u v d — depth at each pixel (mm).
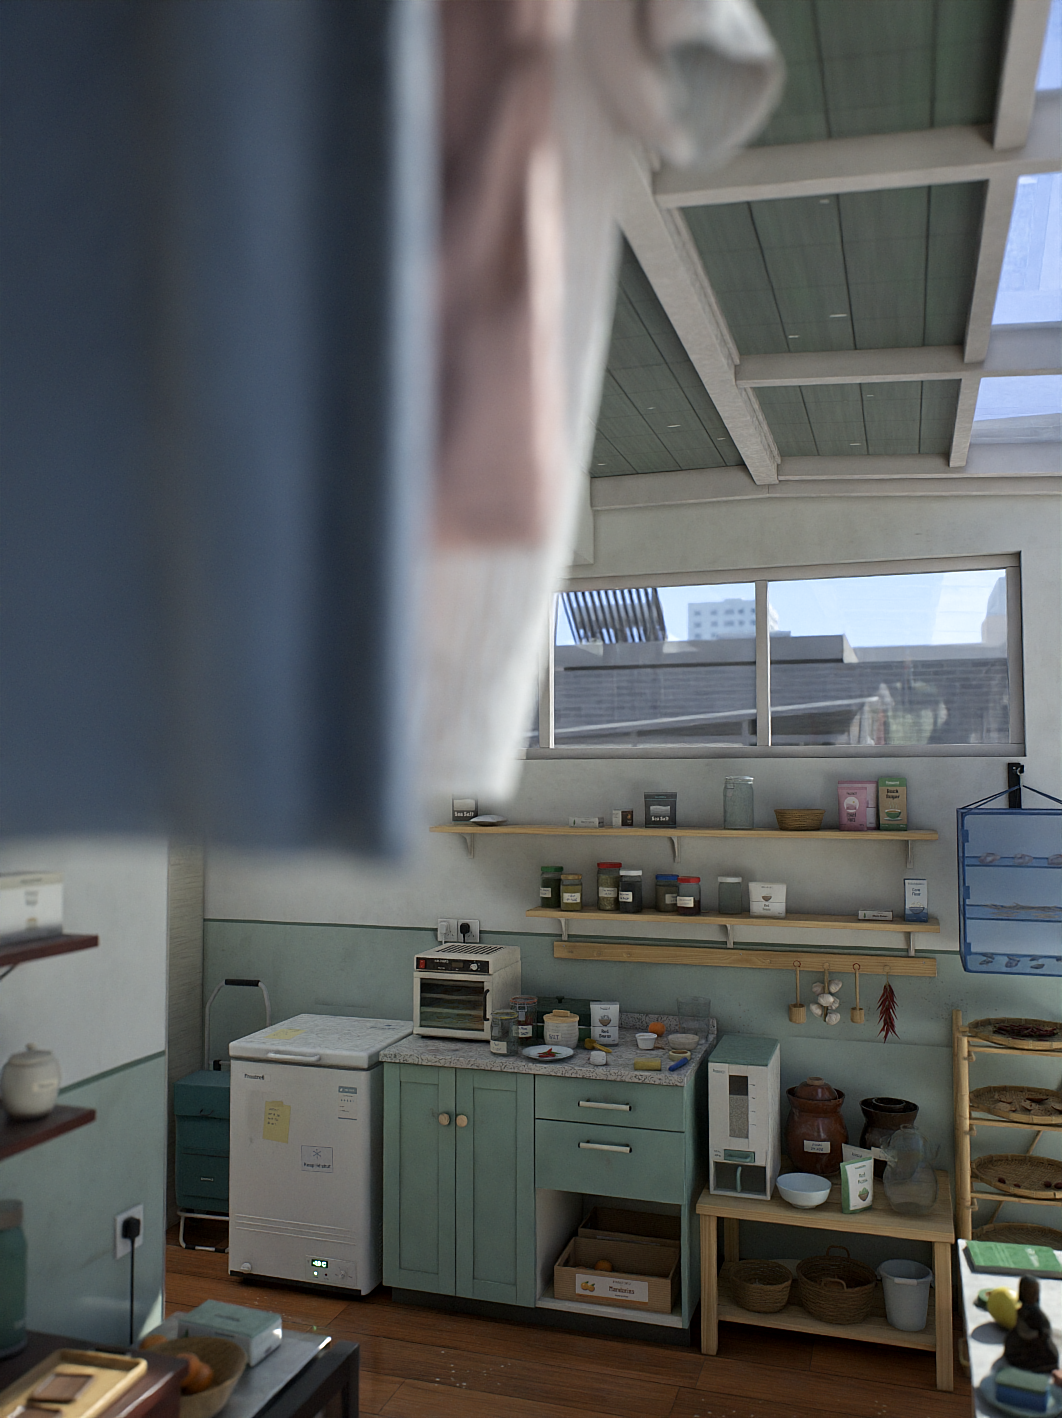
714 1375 3404
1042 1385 1864
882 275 2482
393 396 400
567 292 723
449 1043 3962
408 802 391
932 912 3896
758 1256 4020
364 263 421
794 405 3421
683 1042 3791
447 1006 4114
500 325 498
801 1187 3604
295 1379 2212
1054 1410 1852
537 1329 3687
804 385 3235
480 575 688
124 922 2388
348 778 401
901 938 3923
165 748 419
